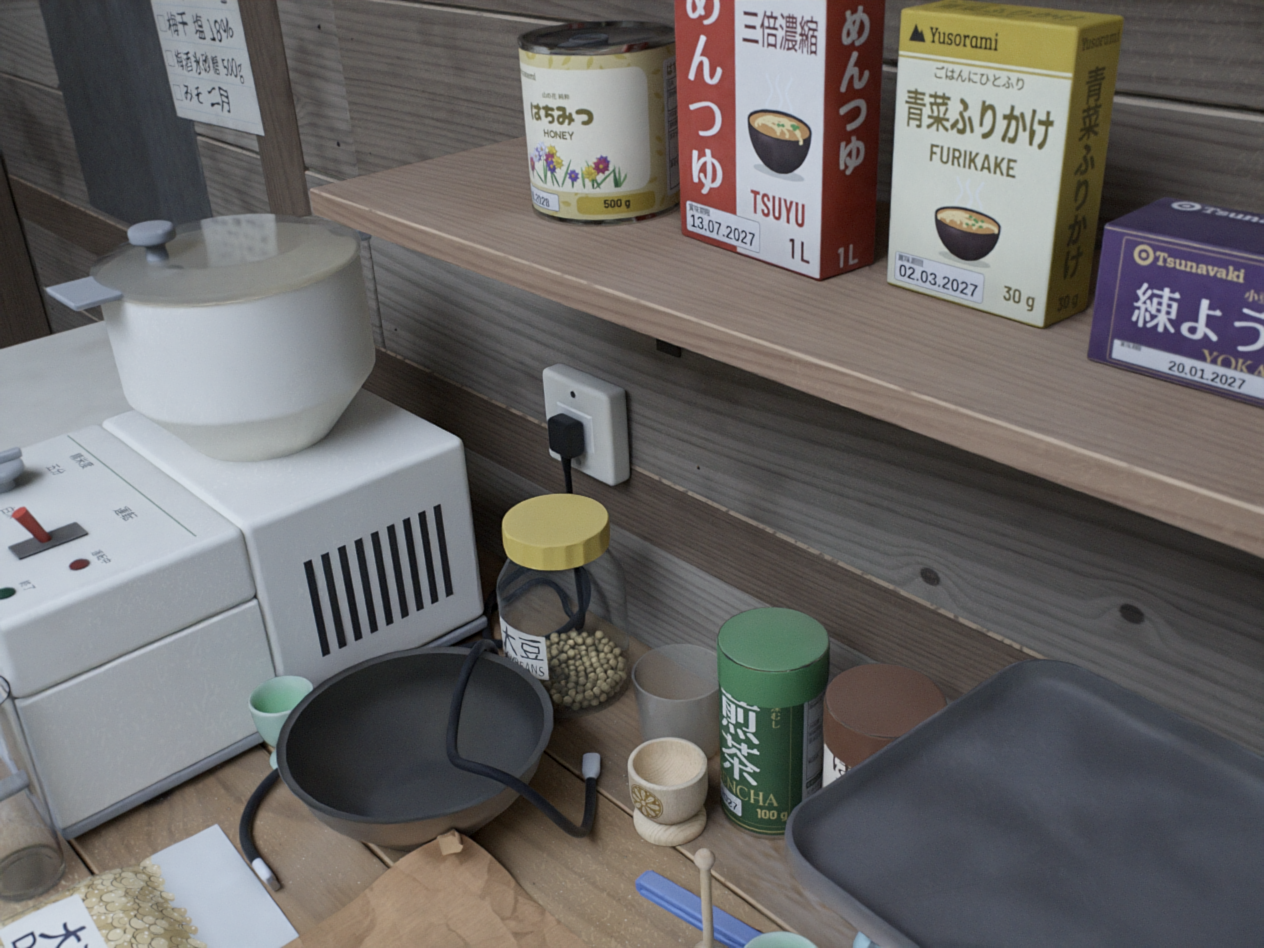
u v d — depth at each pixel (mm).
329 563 999
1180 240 490
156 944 820
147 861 914
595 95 701
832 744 802
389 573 1044
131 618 899
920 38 565
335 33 1163
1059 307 572
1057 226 548
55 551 916
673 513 1036
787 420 900
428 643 1104
